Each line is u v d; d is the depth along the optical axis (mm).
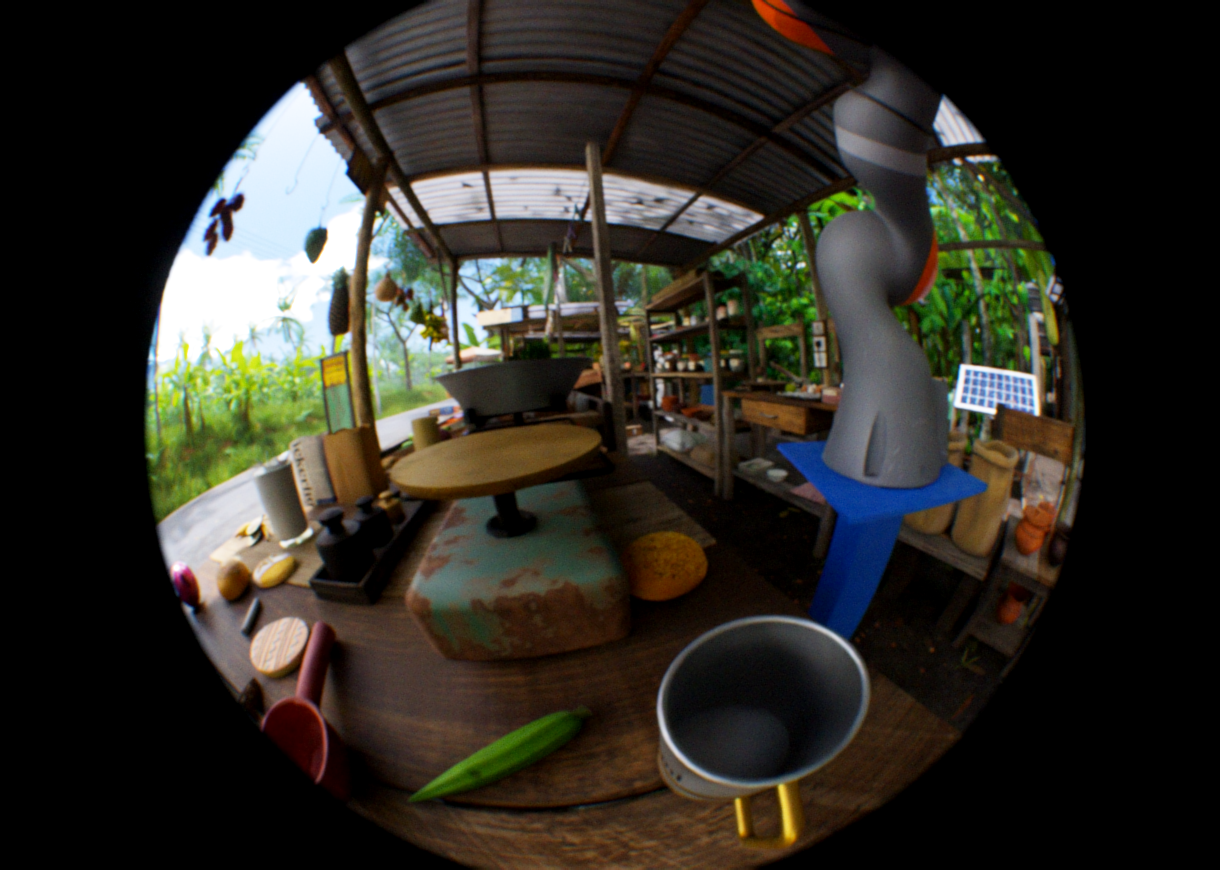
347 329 809
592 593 133
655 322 8591
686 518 323
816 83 320
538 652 131
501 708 103
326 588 150
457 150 915
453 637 116
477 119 705
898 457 277
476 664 135
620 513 353
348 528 194
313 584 145
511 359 1498
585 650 155
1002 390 761
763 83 453
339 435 368
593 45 363
